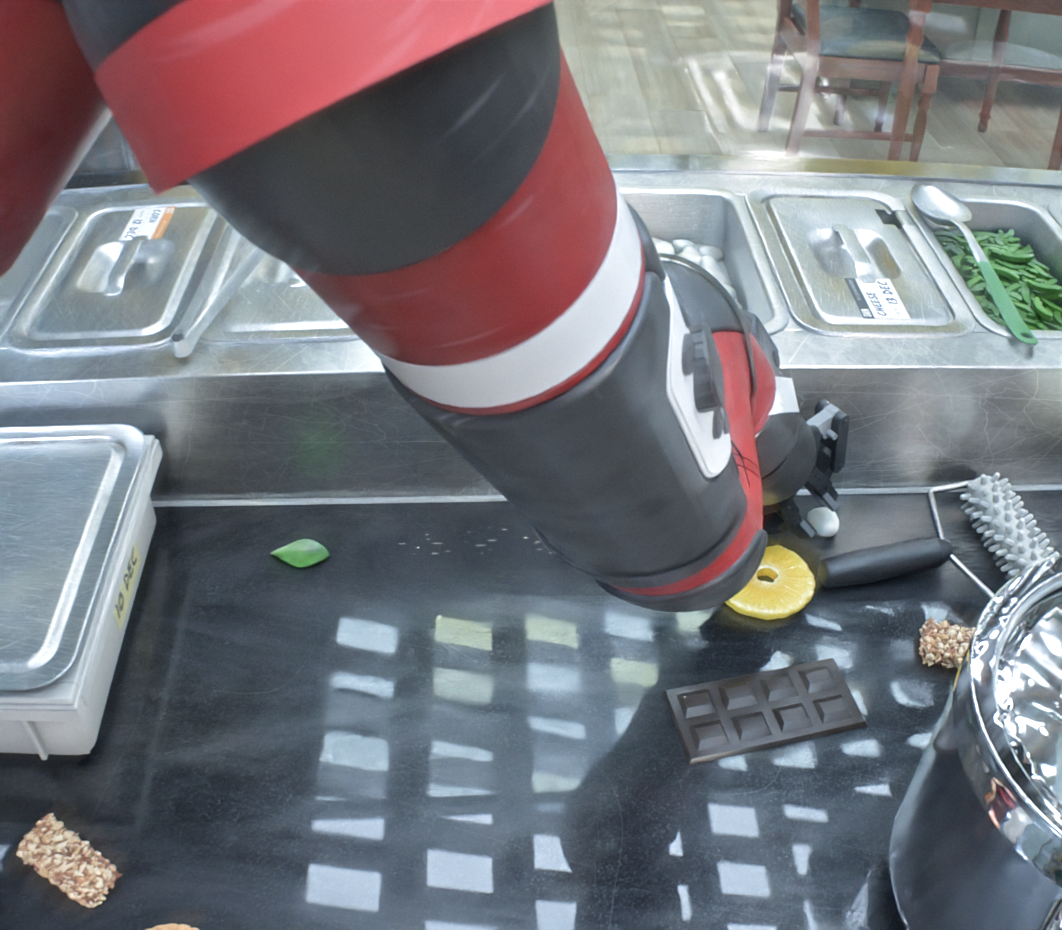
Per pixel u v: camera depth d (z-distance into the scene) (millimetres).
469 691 765
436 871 658
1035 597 567
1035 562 810
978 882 516
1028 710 519
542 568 856
